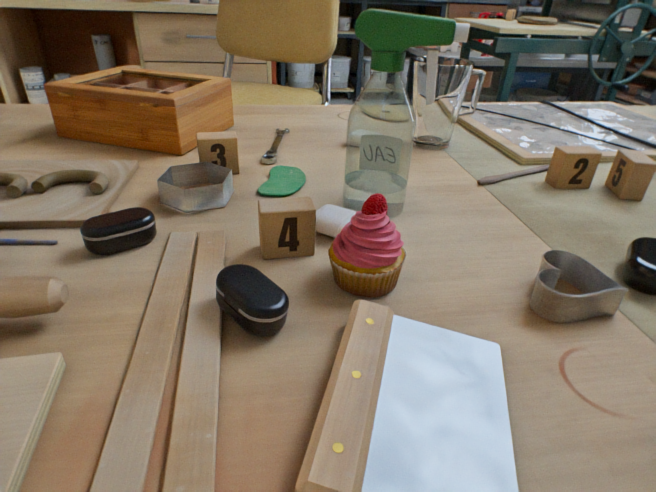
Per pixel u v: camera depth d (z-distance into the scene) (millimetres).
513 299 372
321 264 406
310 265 404
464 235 463
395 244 353
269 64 1865
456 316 350
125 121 626
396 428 248
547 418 270
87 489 223
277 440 250
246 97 1114
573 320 348
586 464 245
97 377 284
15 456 224
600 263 425
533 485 234
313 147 684
